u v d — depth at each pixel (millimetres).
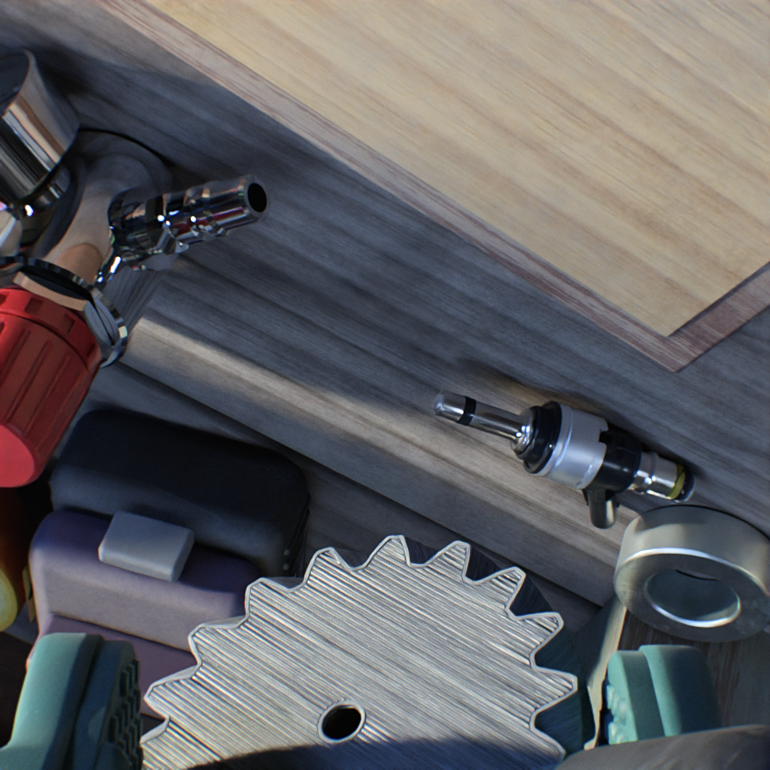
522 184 405
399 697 220
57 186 439
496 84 385
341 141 412
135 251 438
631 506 513
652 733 195
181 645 534
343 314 484
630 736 197
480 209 415
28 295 425
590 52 371
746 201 391
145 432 539
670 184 393
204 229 430
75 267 428
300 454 546
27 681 202
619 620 531
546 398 486
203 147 449
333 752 218
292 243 467
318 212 455
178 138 449
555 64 376
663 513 506
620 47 368
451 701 217
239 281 485
